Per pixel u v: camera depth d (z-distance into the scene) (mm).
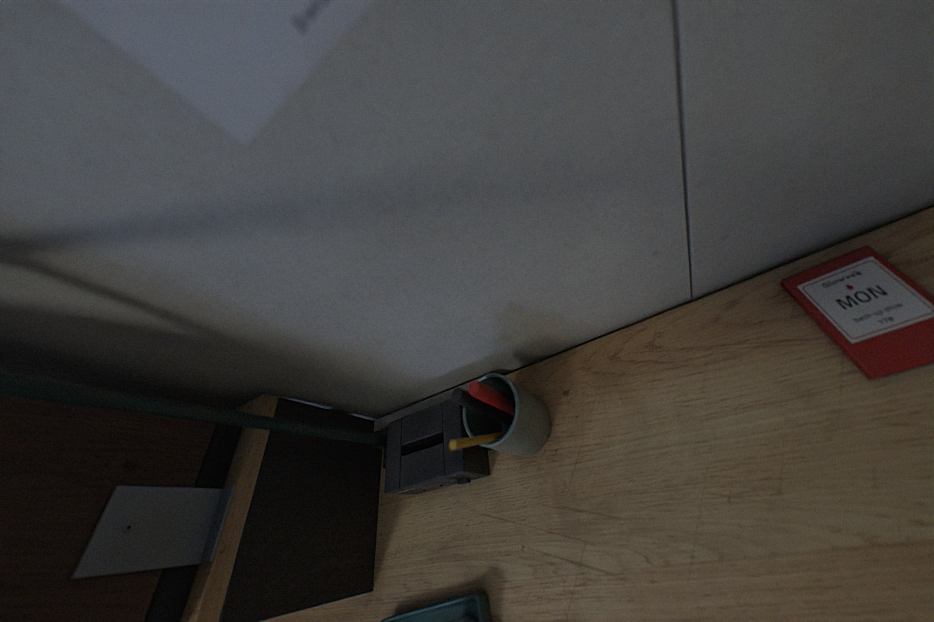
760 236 288
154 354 310
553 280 300
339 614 421
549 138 190
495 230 242
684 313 349
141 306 256
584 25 149
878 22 164
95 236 202
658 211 248
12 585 220
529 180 211
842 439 246
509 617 315
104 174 174
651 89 176
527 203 226
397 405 499
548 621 296
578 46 156
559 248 266
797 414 266
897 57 179
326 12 130
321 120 167
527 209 230
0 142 156
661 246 281
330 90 157
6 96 142
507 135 186
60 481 252
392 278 269
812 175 240
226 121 156
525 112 177
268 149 174
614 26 151
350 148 180
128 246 211
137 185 181
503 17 143
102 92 146
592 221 247
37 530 236
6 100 143
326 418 445
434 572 375
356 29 140
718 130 200
